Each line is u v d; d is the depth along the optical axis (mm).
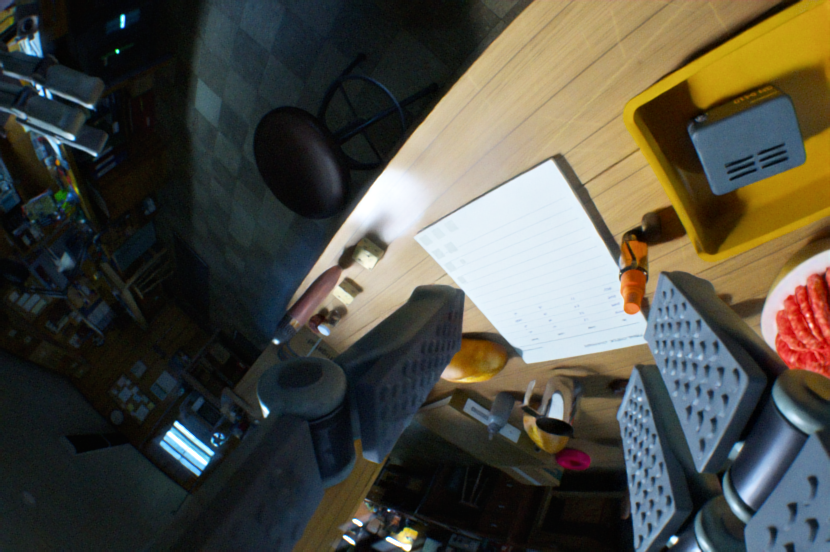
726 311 51
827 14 113
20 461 988
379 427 56
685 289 64
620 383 502
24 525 638
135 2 942
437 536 3614
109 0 855
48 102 120
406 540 4233
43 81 114
